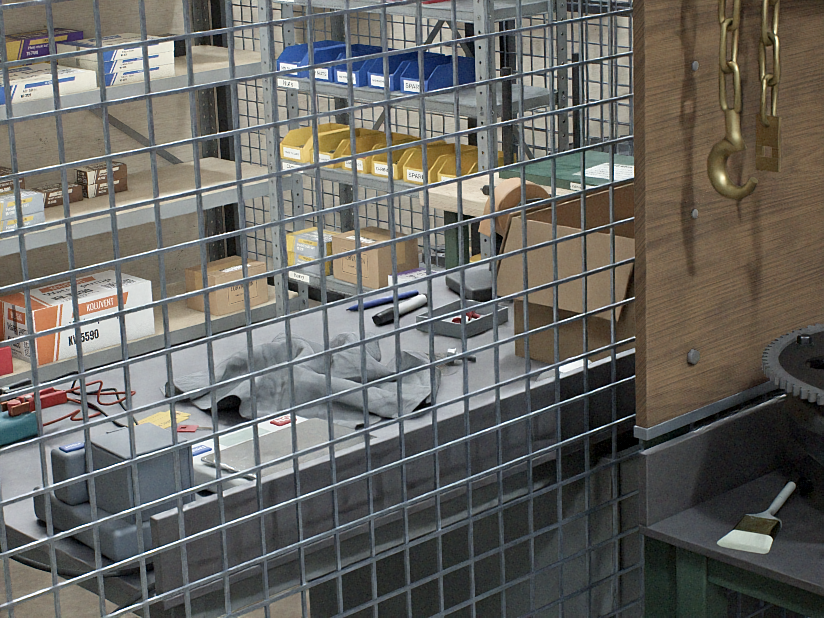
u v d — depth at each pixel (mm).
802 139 2336
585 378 2327
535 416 2344
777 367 2177
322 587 2996
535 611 2333
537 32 7180
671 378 2245
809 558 2162
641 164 2150
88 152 5931
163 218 5586
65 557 2132
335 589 2972
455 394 2600
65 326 1798
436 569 2781
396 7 5038
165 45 5514
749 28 2228
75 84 5325
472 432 2273
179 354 2823
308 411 2539
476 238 5469
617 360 2431
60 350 5451
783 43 2276
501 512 2265
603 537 2513
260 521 2013
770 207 2317
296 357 2634
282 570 2154
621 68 7536
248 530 2063
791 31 2283
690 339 2257
